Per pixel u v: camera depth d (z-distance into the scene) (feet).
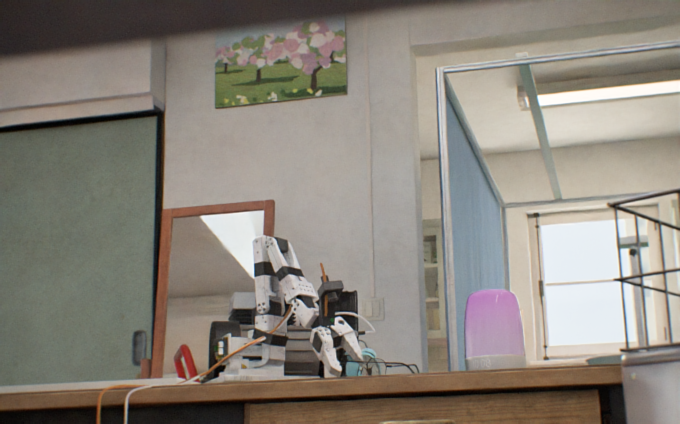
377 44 14.234
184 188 14.417
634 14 13.475
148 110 14.696
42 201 14.813
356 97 14.125
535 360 21.324
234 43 14.680
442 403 5.631
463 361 11.123
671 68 18.131
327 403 5.781
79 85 14.626
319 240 13.774
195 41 14.917
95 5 0.617
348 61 14.277
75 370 14.086
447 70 10.923
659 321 21.117
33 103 14.736
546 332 21.597
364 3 0.622
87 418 6.157
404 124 13.871
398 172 13.735
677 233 20.238
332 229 13.767
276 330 6.251
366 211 13.714
